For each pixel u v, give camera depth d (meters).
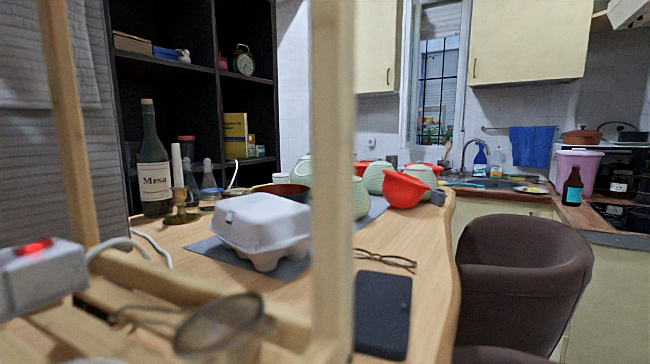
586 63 1.901
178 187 0.722
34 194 0.422
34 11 0.400
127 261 0.291
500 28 1.824
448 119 4.594
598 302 1.101
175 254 0.540
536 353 0.611
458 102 2.336
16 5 0.386
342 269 0.176
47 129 0.428
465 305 0.624
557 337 0.611
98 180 0.489
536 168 2.121
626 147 1.605
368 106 2.697
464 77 2.292
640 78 1.788
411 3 2.093
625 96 1.833
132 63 0.925
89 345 0.207
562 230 0.784
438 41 4.385
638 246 1.013
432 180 0.888
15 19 0.388
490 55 1.872
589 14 1.612
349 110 0.163
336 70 0.157
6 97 0.387
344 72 0.157
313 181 0.174
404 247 0.566
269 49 1.372
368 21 2.235
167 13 1.196
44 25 0.287
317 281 0.184
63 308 0.250
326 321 0.186
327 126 0.165
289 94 2.377
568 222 1.192
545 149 2.017
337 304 0.180
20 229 0.413
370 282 0.411
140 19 1.192
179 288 0.254
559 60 1.705
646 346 1.050
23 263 0.241
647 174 1.396
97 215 0.492
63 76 0.296
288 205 0.515
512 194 1.689
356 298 0.373
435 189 0.877
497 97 2.177
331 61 0.158
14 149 0.401
